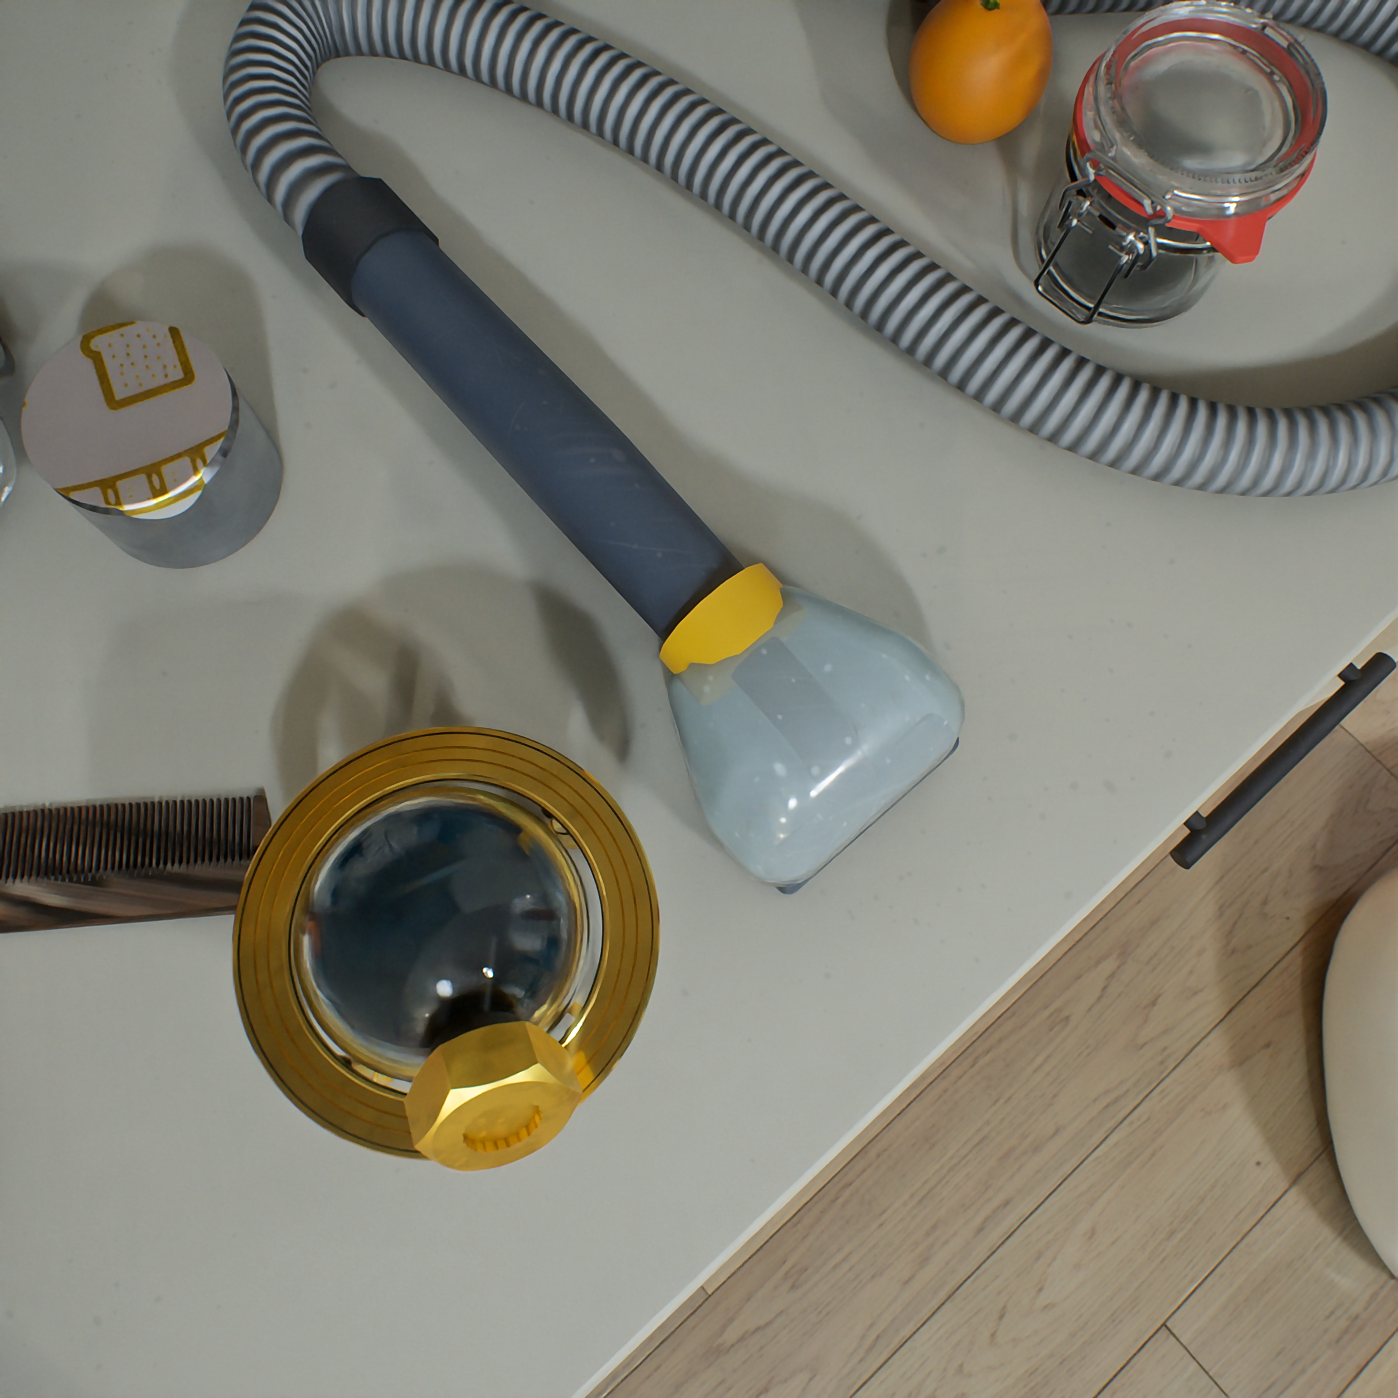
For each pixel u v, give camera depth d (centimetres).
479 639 38.4
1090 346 41.8
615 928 30.1
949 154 43.9
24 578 38.7
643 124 41.1
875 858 36.6
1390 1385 113.7
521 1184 33.8
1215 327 42.1
